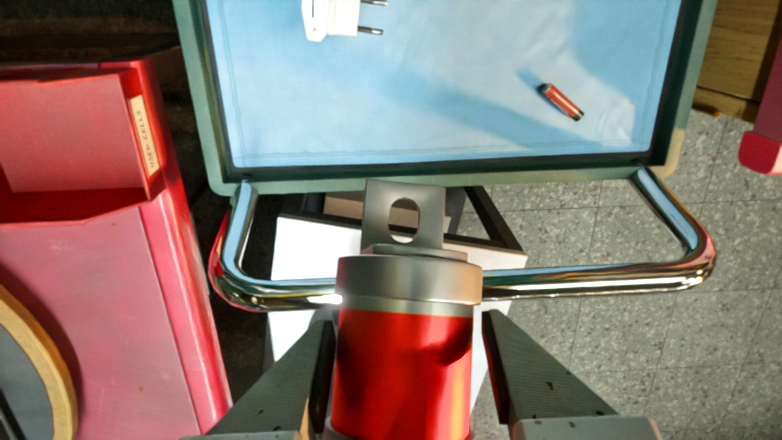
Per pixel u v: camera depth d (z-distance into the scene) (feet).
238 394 4.672
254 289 1.070
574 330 5.015
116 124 1.289
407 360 0.367
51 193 1.341
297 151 1.411
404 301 0.373
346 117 1.375
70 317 1.558
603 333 5.052
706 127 4.125
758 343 5.223
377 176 1.417
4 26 3.515
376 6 1.254
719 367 5.347
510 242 2.467
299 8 1.246
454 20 1.278
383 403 0.364
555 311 4.895
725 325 5.089
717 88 1.513
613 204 4.400
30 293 1.512
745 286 4.880
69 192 1.345
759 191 4.418
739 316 5.046
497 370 0.354
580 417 0.302
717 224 4.548
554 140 1.437
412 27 1.280
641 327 5.043
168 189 1.403
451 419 0.374
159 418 1.767
